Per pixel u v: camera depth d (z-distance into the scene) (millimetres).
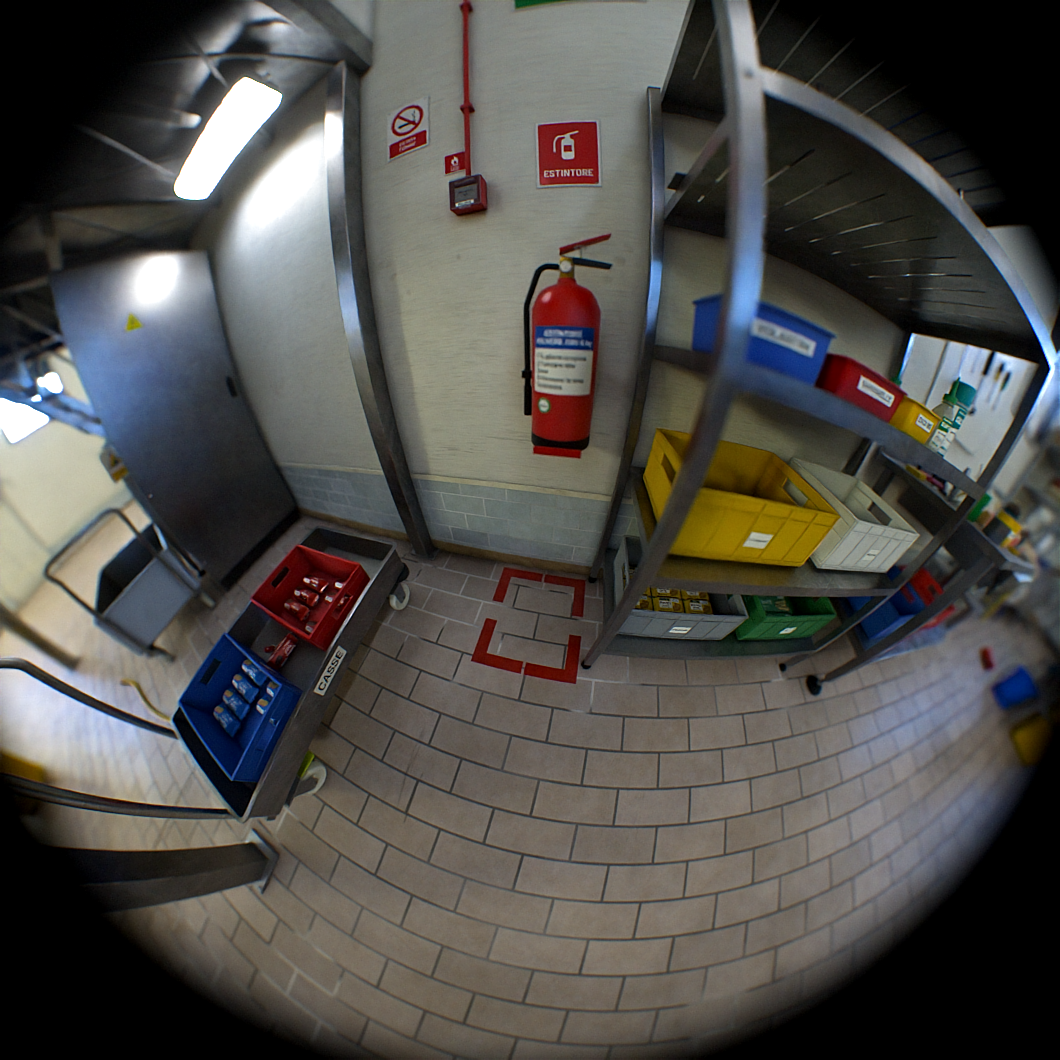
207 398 714
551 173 300
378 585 786
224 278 503
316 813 310
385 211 398
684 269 382
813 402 169
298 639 649
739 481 579
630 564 897
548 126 205
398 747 561
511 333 607
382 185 338
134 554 582
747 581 377
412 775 492
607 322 529
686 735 540
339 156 216
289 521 1443
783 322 176
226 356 747
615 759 528
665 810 360
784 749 367
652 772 470
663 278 415
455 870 260
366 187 337
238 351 786
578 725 637
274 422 1056
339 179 270
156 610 463
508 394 724
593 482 842
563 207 359
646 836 307
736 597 588
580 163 268
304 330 685
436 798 442
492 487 958
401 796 430
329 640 593
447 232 442
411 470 1016
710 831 258
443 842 329
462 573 1182
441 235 448
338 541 983
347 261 450
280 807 216
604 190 307
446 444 893
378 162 282
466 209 378
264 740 344
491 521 1076
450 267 509
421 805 417
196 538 751
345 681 721
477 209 383
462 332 630
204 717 276
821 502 321
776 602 640
